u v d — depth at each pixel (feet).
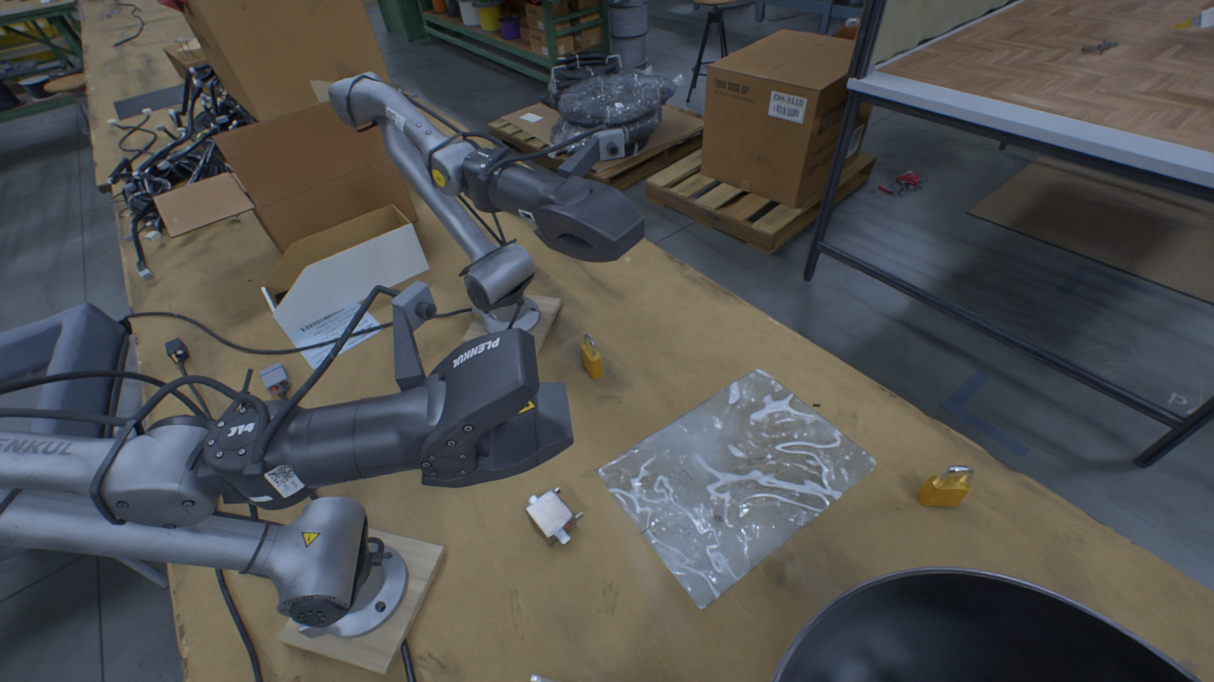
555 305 3.171
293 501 1.372
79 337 5.688
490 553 2.169
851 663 1.565
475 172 2.224
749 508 2.219
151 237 3.889
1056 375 6.096
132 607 5.010
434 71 15.846
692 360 2.843
